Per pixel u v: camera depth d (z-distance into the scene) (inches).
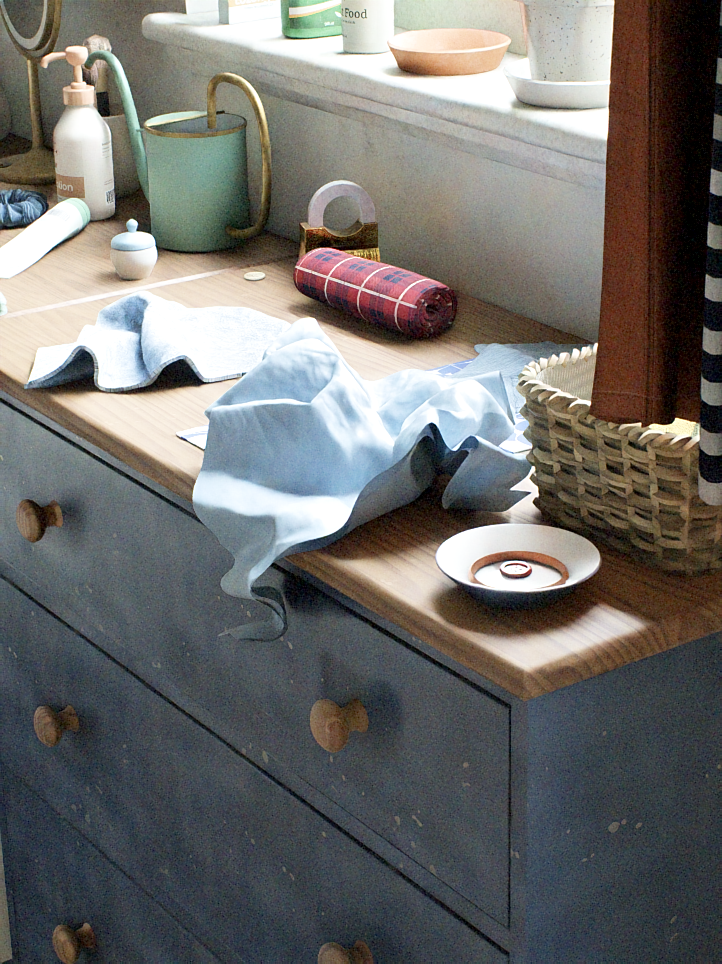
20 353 74.21
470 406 61.06
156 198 87.12
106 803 74.94
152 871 72.98
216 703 65.99
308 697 61.03
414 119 80.29
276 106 89.41
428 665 55.31
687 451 53.69
